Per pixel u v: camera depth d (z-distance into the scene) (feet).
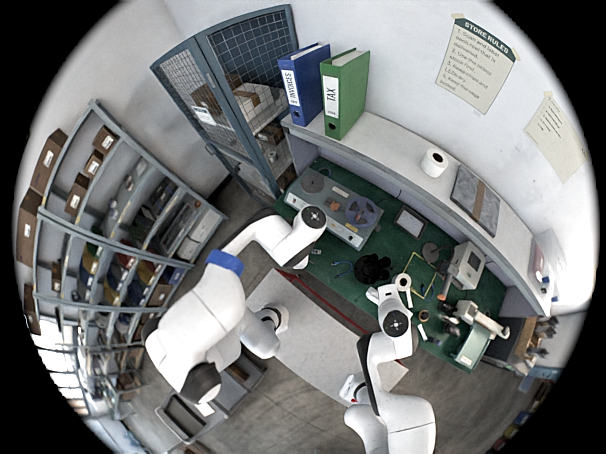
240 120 1.940
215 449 3.026
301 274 5.620
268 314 2.184
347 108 1.669
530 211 1.090
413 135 1.933
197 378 0.645
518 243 1.223
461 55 0.648
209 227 6.081
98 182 2.436
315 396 4.171
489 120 0.978
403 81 1.432
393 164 1.817
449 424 2.385
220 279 0.958
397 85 1.535
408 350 1.134
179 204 5.451
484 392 2.499
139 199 4.013
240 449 3.169
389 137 1.957
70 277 1.932
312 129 2.144
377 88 1.757
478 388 2.757
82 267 2.257
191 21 1.401
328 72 1.206
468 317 1.958
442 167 1.510
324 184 3.283
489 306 2.184
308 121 2.147
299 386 4.366
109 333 2.943
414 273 2.763
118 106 1.924
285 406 4.106
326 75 1.249
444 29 0.517
